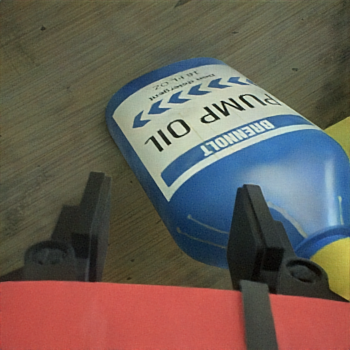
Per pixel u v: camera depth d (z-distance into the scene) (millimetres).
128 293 90
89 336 80
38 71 274
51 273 115
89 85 289
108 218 164
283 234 152
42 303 86
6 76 269
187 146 223
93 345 78
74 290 89
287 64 336
